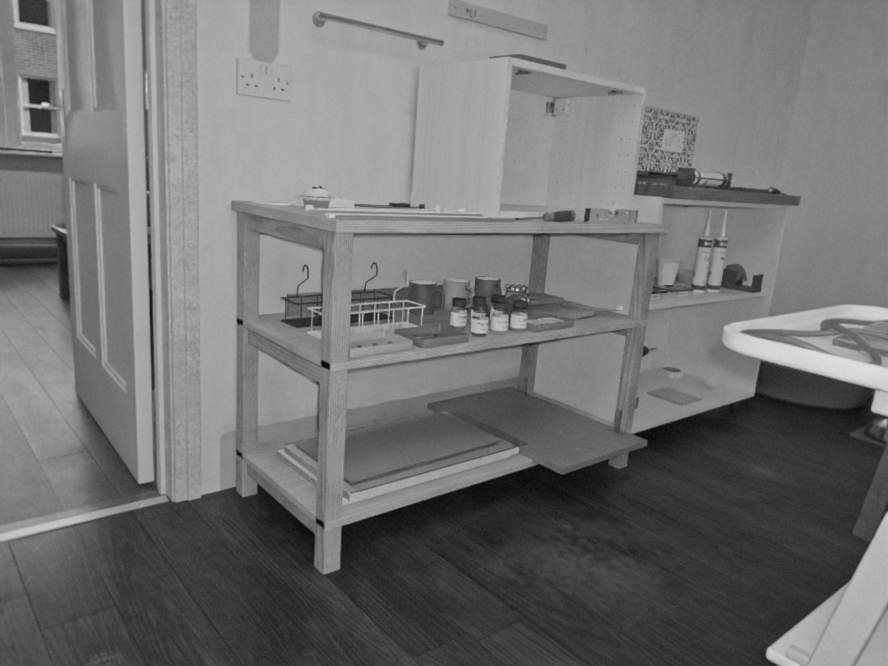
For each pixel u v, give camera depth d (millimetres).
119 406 2001
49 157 5331
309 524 1607
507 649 1353
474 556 1673
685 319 3098
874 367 637
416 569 1601
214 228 1734
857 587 697
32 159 5263
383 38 1920
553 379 2572
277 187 1817
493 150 1780
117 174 1789
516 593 1537
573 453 1967
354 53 1873
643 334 2166
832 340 819
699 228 3006
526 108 2263
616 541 1794
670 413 2541
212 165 1695
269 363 1918
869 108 3250
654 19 2651
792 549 1820
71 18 2133
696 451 2454
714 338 2999
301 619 1396
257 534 1698
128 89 1658
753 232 2824
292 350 1565
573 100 2288
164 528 1694
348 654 1306
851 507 2098
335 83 1857
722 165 3199
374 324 1800
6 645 1263
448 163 1921
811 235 3502
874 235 3283
